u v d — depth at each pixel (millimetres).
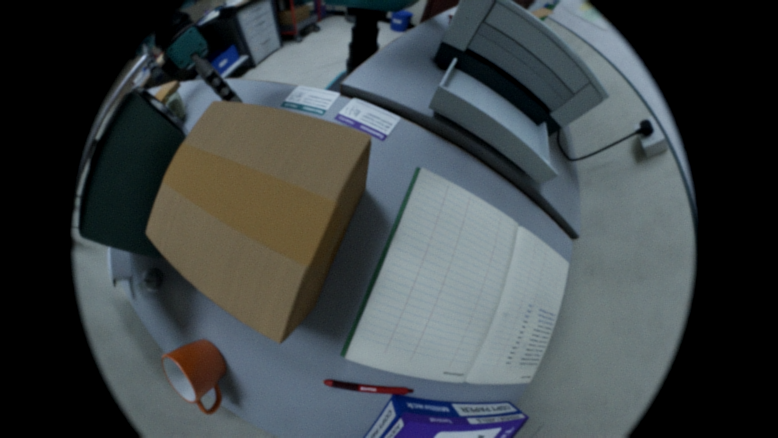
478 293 252
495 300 256
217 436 98
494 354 246
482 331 247
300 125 131
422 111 265
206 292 104
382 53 276
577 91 145
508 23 114
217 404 136
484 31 156
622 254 168
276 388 202
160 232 98
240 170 119
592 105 139
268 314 112
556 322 292
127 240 89
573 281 291
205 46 69
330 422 206
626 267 150
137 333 113
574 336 226
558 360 233
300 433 192
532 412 204
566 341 240
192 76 573
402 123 278
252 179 120
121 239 76
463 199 264
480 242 261
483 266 257
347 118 265
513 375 248
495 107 266
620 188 185
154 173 116
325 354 223
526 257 273
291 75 1085
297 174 126
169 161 136
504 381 244
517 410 210
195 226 108
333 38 1208
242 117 123
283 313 114
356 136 136
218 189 114
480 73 253
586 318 216
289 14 750
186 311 188
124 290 134
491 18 122
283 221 121
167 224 101
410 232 246
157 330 160
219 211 113
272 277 116
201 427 89
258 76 1042
